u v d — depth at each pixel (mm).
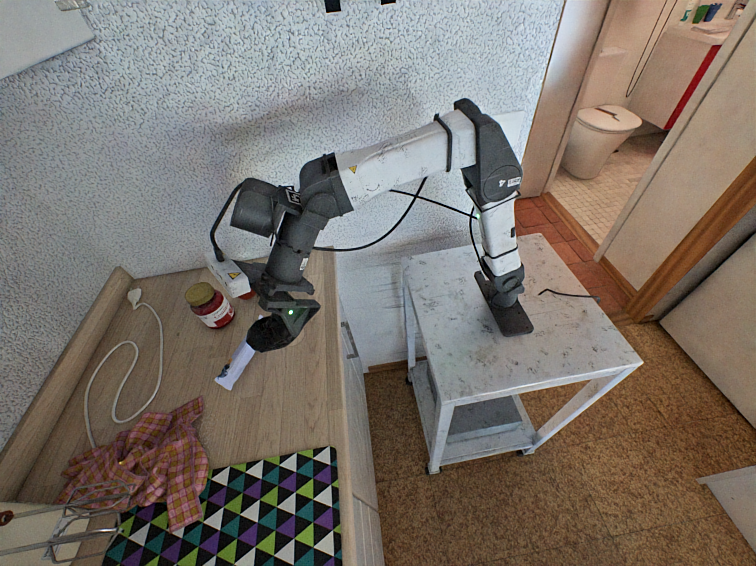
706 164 1242
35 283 642
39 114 566
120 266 845
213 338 721
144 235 788
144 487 498
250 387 631
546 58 621
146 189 700
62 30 435
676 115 2315
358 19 532
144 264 857
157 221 764
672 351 1507
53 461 571
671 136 1344
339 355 661
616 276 1794
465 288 773
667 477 1184
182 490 494
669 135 1354
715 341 1325
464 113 406
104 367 697
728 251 1244
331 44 553
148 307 806
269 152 679
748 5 1028
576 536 1098
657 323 1613
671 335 1523
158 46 520
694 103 1234
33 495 536
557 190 2456
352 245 919
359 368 1328
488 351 655
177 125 613
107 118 586
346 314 1177
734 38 1076
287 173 721
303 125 648
